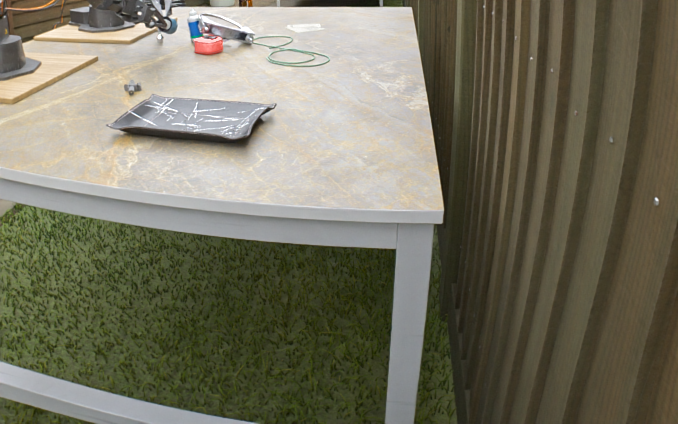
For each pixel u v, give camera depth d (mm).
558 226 538
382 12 2063
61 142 869
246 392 1129
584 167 473
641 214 345
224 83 1217
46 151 828
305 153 839
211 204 699
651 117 351
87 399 866
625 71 388
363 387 1130
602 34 452
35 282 1516
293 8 2208
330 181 743
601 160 439
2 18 1252
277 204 683
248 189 723
